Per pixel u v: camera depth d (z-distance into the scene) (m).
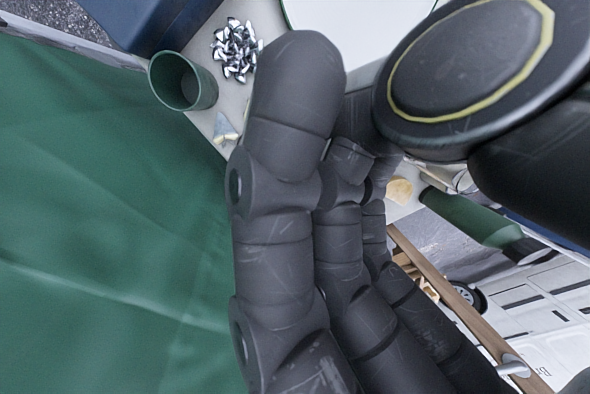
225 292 0.301
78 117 0.222
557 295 2.034
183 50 0.217
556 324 1.889
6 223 0.125
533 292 2.195
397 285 0.058
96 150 0.225
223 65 0.227
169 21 0.159
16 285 0.115
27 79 0.186
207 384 0.194
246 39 0.204
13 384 0.093
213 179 0.486
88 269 0.157
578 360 1.653
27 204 0.140
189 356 0.195
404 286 0.057
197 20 0.186
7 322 0.103
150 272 0.209
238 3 0.192
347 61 0.235
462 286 2.774
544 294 2.117
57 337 0.119
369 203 0.067
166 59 0.176
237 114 0.279
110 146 0.248
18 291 0.114
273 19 0.205
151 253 0.226
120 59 0.384
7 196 0.132
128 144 0.282
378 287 0.060
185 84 0.240
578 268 2.071
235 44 0.199
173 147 0.394
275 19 0.205
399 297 0.055
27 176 0.151
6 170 0.140
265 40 0.219
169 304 0.205
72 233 0.161
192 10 0.167
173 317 0.205
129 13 0.135
